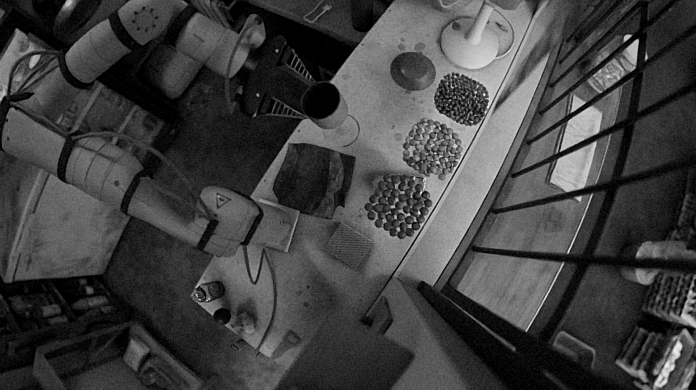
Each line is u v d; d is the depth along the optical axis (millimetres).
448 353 237
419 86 813
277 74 1865
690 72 1707
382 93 822
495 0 579
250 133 1807
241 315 716
